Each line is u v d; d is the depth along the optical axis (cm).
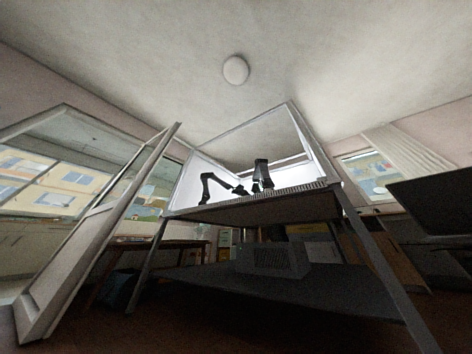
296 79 168.0
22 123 125.2
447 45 140.6
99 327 62.4
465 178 70.3
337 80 169.7
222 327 61.1
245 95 185.4
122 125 194.1
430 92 185.0
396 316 32.6
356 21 124.4
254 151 299.1
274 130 243.9
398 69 159.7
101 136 233.4
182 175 136.7
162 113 209.2
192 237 197.4
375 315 33.3
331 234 165.6
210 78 165.7
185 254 170.7
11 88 126.1
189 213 93.3
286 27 127.3
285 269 71.9
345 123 231.6
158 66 153.9
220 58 147.9
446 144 174.6
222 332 57.7
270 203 79.3
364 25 126.8
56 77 156.2
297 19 122.8
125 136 196.2
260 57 147.6
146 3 113.5
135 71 158.0
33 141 229.6
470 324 60.7
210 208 80.1
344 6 116.4
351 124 233.8
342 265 103.7
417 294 95.3
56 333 58.6
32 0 111.4
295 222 150.2
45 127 214.1
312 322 63.9
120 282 85.0
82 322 66.7
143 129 218.4
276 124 231.6
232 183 222.1
